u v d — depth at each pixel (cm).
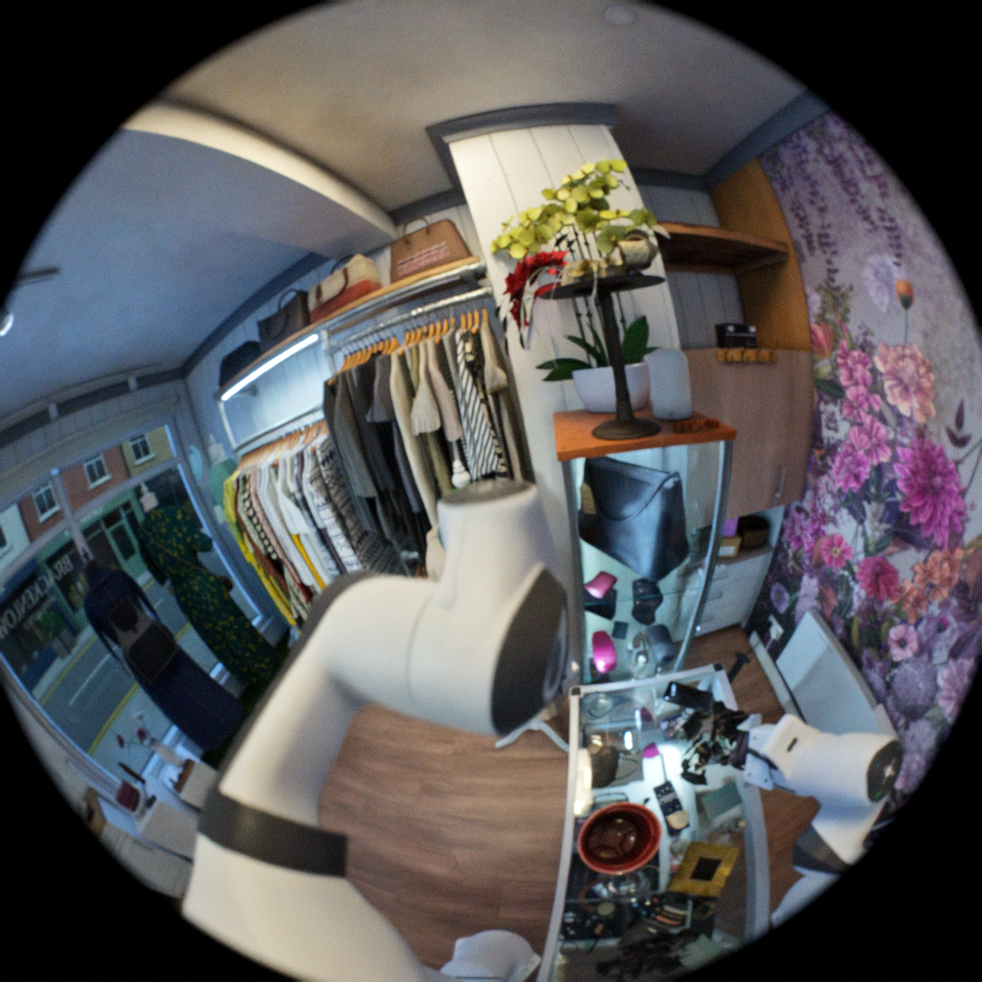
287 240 69.2
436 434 92.2
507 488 19.4
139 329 62.2
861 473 47.5
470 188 60.0
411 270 93.6
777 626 101.1
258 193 36.6
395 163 59.8
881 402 31.5
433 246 87.4
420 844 72.3
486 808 91.6
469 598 14.6
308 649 14.9
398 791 103.3
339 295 97.1
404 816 88.3
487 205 62.8
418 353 85.8
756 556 115.0
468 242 105.1
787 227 38.8
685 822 26.0
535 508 19.3
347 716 14.6
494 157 53.1
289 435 122.6
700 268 90.5
